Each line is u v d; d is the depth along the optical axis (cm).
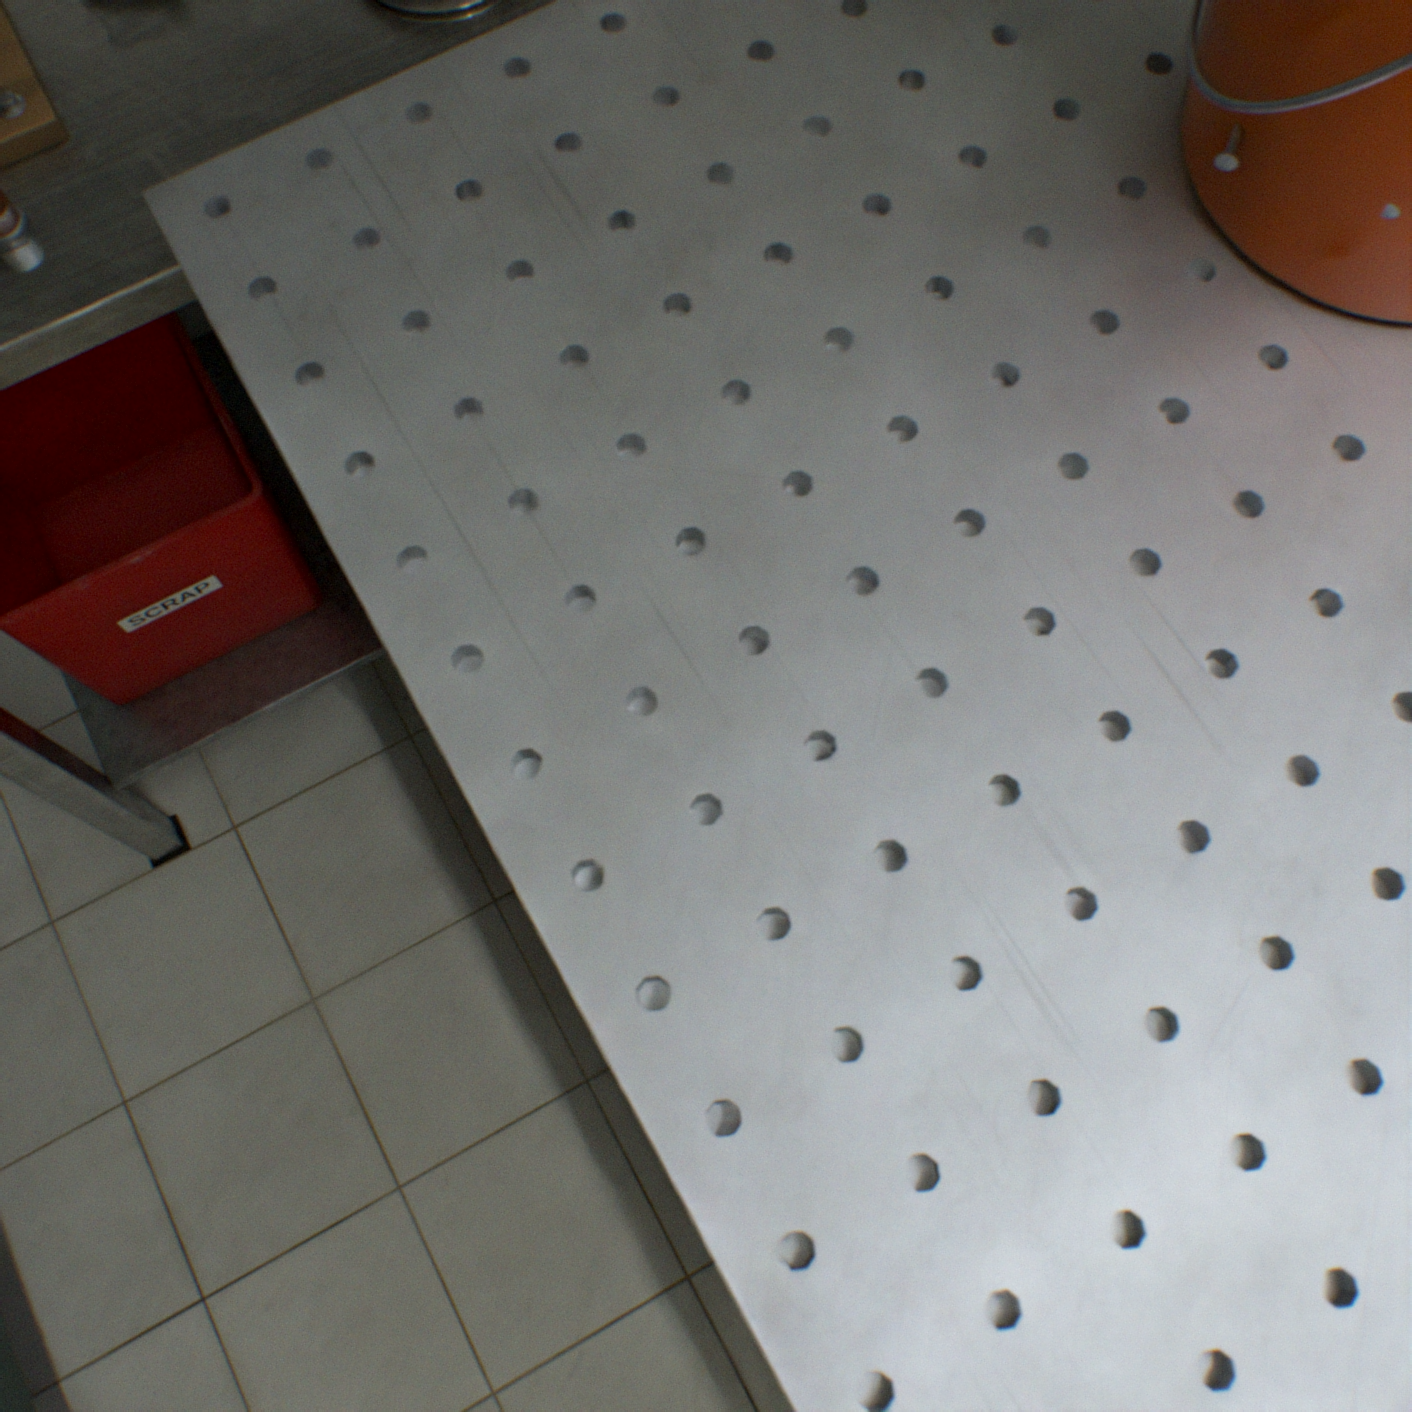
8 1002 142.1
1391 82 46.8
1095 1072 49.0
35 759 115.6
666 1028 49.8
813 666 54.2
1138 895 51.0
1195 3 54.7
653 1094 49.1
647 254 60.7
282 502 140.4
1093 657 54.0
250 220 61.8
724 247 60.7
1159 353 58.4
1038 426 57.4
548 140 62.8
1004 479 56.7
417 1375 129.7
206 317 151.1
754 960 50.6
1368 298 56.8
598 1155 135.7
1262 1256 46.9
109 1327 131.8
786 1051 49.5
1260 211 56.4
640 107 63.3
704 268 60.4
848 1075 49.1
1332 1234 47.0
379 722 151.0
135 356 129.6
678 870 51.7
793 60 64.0
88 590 113.2
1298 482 56.3
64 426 132.6
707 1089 49.1
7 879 146.3
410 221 61.6
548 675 54.4
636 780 52.9
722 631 54.8
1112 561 55.4
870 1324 46.5
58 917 144.9
